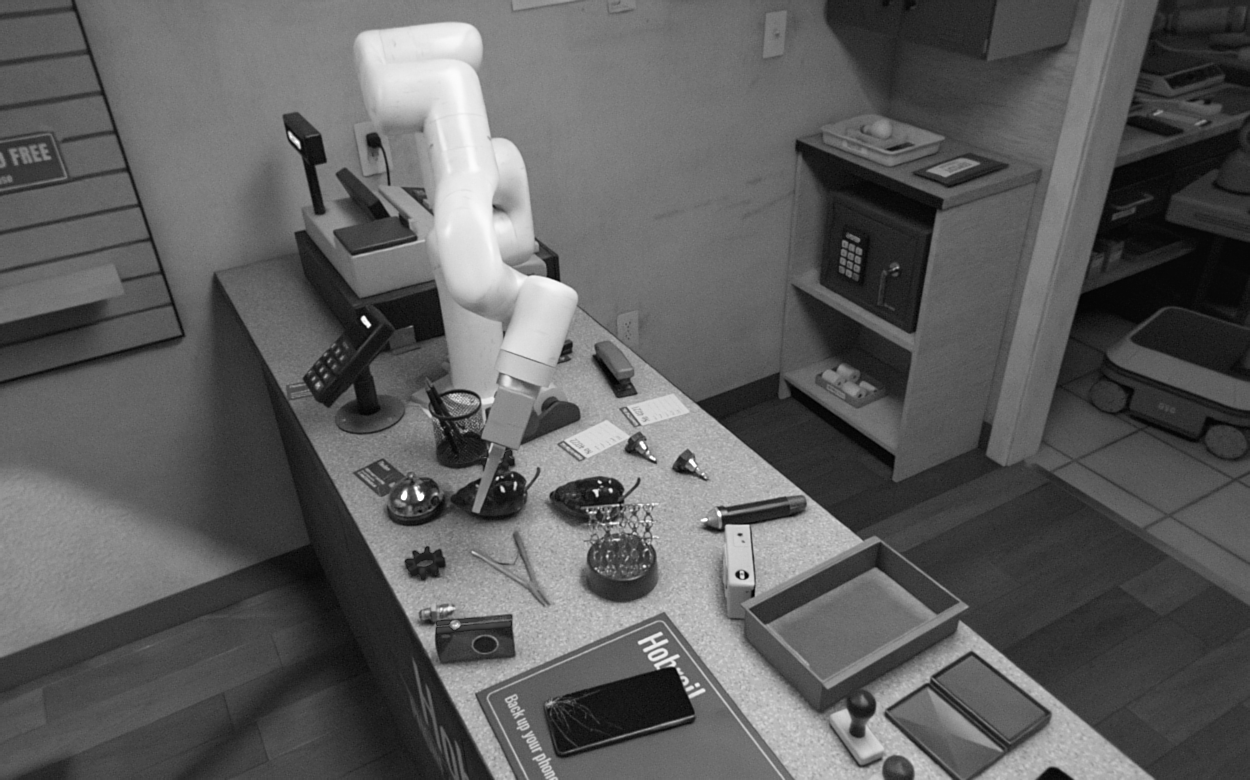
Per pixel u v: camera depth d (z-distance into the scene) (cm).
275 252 218.8
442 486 147.1
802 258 301.9
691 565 130.7
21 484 214.9
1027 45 229.3
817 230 299.4
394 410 164.1
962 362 277.2
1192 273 336.1
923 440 286.1
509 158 146.3
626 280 273.2
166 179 200.5
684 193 269.3
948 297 259.6
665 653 117.7
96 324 205.4
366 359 154.3
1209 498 279.6
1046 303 264.6
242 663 240.2
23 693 235.1
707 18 247.2
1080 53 232.8
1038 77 246.3
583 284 266.2
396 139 220.7
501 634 116.1
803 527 136.4
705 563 130.9
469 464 150.6
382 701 228.7
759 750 106.0
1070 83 239.2
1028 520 274.1
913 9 237.7
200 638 247.7
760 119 270.8
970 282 261.3
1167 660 231.5
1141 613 244.1
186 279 211.9
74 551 228.4
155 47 188.6
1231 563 257.6
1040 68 245.0
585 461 151.1
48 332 202.1
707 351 303.2
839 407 305.0
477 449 154.3
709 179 271.5
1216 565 257.2
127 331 209.0
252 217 212.7
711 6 246.2
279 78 202.4
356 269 174.0
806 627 120.1
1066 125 241.7
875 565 128.6
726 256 288.4
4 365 199.9
